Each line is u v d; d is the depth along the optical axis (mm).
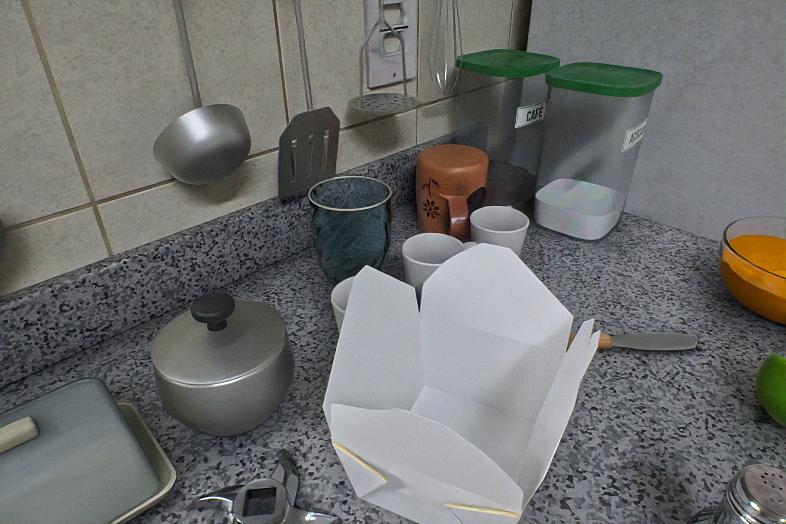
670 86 618
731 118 587
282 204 559
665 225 657
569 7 664
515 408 394
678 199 661
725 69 573
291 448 372
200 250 507
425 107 691
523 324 369
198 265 512
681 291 535
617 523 324
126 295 470
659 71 620
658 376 432
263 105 517
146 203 468
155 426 390
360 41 574
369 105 562
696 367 441
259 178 544
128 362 448
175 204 488
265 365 352
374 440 278
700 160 626
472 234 554
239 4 463
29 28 363
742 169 599
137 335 479
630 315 501
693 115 612
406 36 609
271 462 363
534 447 323
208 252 515
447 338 398
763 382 379
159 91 441
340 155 614
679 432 383
